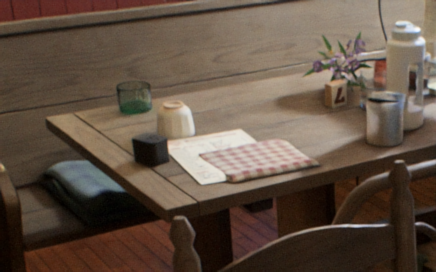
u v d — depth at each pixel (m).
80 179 2.651
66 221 2.546
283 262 1.264
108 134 2.252
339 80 2.438
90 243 3.496
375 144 2.156
